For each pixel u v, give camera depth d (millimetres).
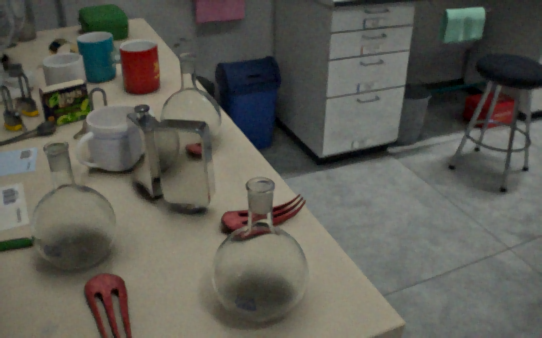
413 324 1573
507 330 1538
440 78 3164
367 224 2026
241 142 897
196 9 2255
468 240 1935
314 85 2271
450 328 1554
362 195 2205
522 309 1613
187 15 2345
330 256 638
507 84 2034
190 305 564
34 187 767
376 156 2501
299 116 2479
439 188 2254
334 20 2025
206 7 2273
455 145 2608
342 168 2400
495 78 2061
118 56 1263
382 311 557
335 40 2072
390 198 2185
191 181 677
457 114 2941
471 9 2187
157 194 740
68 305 558
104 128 760
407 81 3066
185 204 710
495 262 1821
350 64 2157
